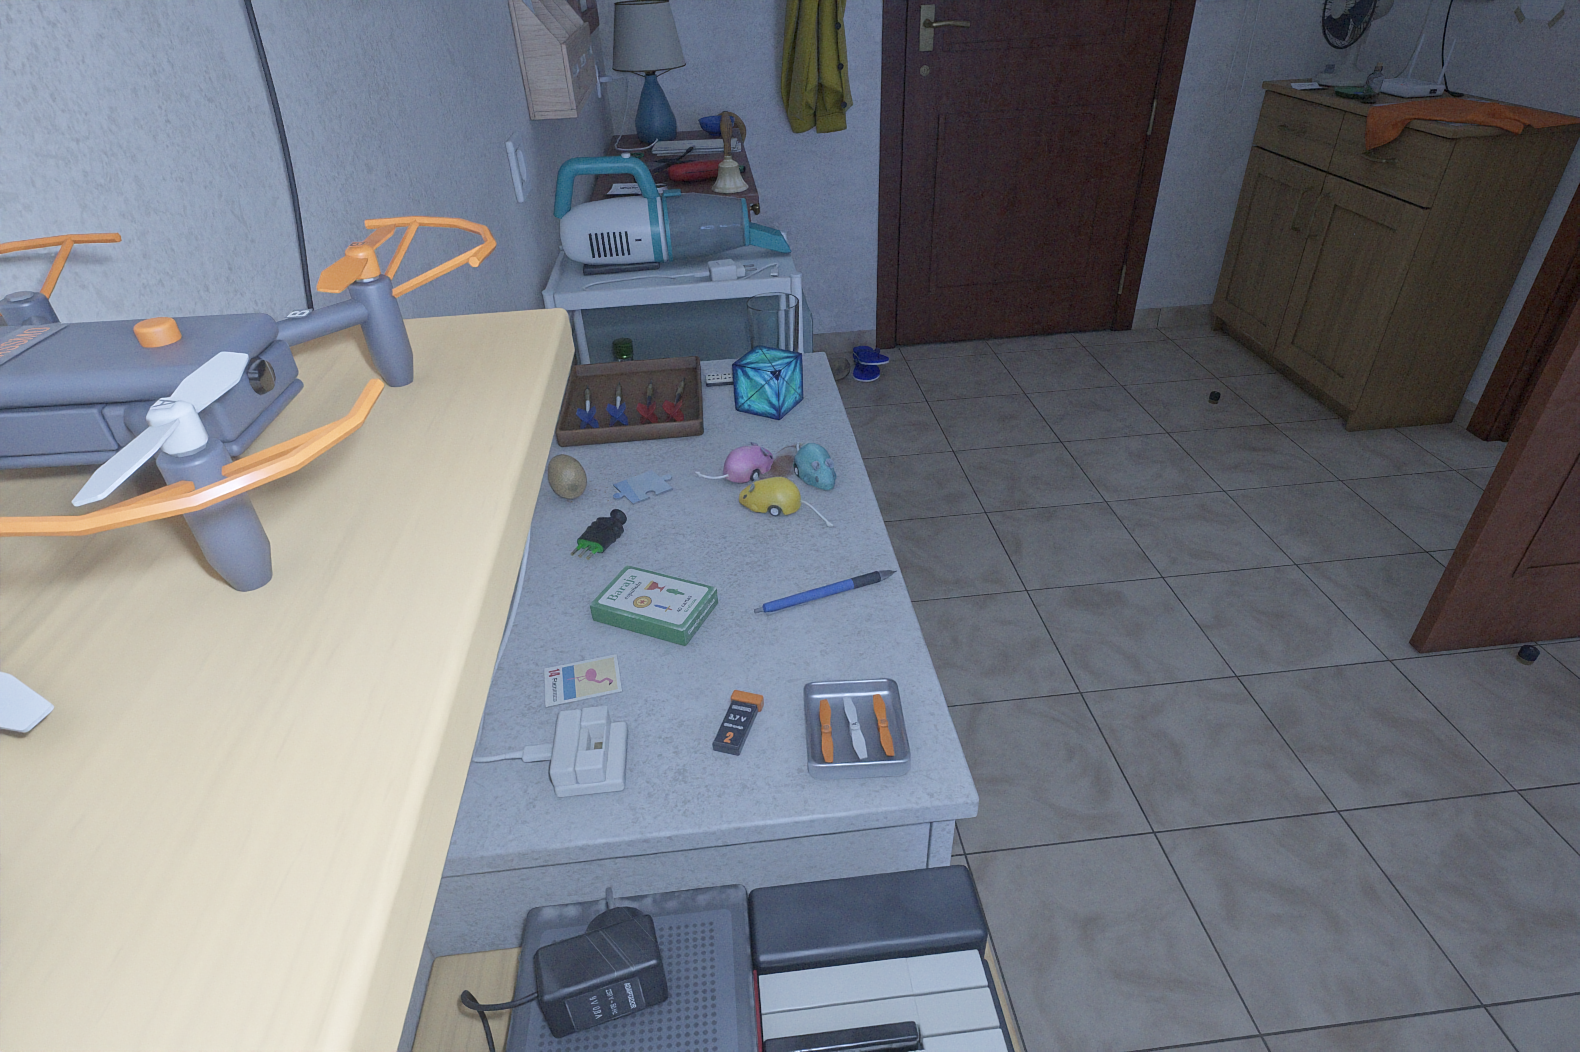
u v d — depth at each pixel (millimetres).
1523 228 2284
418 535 207
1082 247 3099
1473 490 2316
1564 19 2189
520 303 1194
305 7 604
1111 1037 1223
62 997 118
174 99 443
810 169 2853
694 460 1023
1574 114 2185
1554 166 2197
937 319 3197
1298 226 2707
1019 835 1498
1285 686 1761
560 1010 468
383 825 139
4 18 337
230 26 503
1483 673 1769
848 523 903
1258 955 1311
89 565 202
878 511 920
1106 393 2867
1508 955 1297
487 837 603
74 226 365
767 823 605
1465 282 2356
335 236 620
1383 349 2448
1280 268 2823
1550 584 1733
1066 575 2084
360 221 667
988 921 1372
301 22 596
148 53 425
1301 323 2745
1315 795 1543
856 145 2826
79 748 155
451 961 613
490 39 1156
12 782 149
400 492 224
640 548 880
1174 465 2478
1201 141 2932
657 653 751
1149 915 1370
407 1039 620
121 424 206
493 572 200
